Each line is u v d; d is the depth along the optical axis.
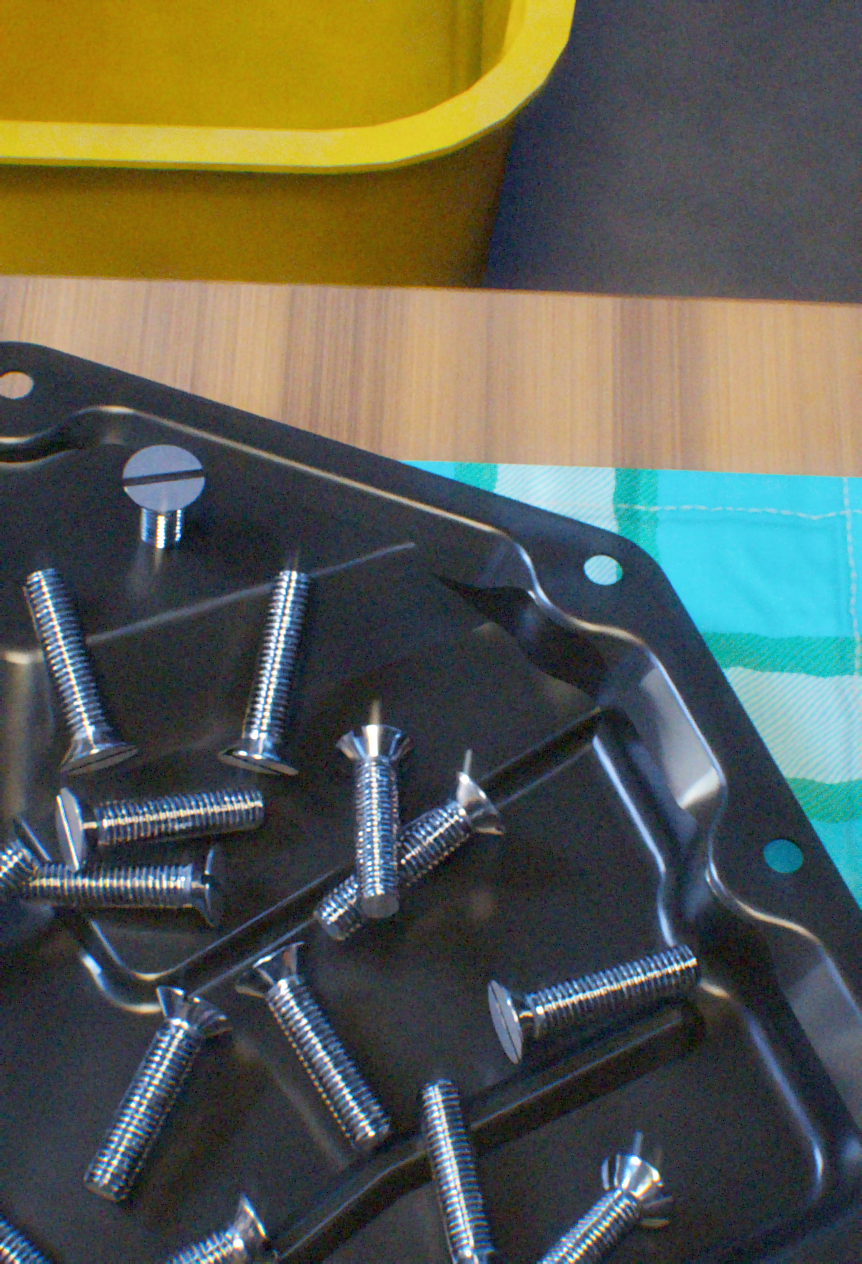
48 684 0.483
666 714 0.484
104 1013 0.470
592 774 0.497
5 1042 0.467
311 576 0.496
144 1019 0.470
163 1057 0.451
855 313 0.563
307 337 0.556
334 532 0.501
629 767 0.494
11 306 0.559
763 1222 0.455
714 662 0.488
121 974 0.470
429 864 0.472
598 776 0.497
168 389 0.508
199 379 0.550
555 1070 0.463
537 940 0.480
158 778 0.488
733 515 0.535
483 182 0.966
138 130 0.897
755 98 1.431
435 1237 0.452
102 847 0.470
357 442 0.543
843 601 0.525
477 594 0.503
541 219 1.383
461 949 0.479
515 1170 0.459
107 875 0.468
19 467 0.502
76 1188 0.454
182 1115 0.461
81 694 0.473
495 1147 0.460
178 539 0.496
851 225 1.386
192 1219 0.452
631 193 1.394
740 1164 0.461
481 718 0.497
